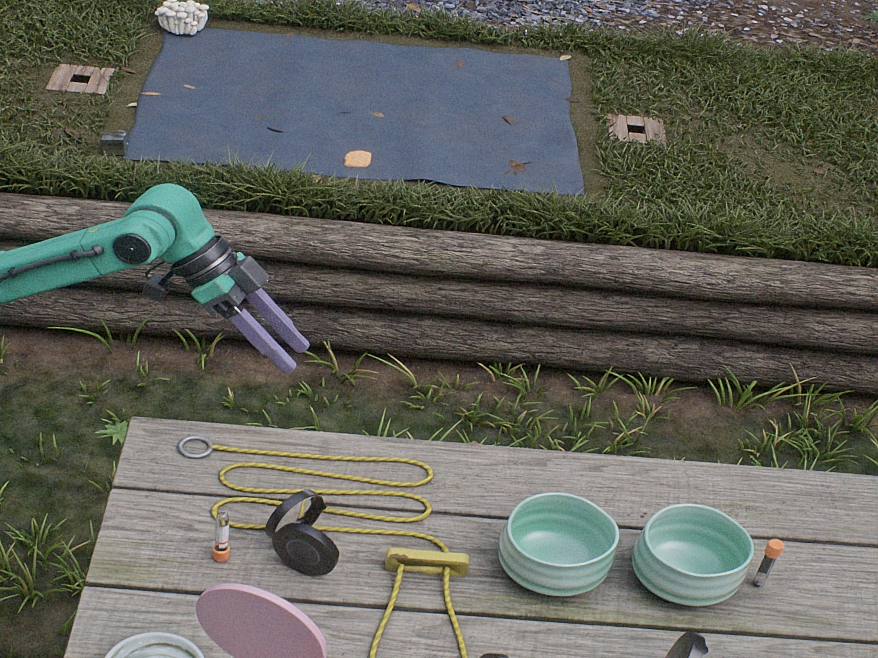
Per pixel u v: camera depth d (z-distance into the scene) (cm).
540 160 302.1
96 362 291.3
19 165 278.2
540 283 289.3
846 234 286.8
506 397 294.9
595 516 164.6
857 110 333.3
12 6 331.8
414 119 309.8
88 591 156.7
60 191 283.6
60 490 263.1
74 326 292.8
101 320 290.6
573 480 177.3
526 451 180.6
